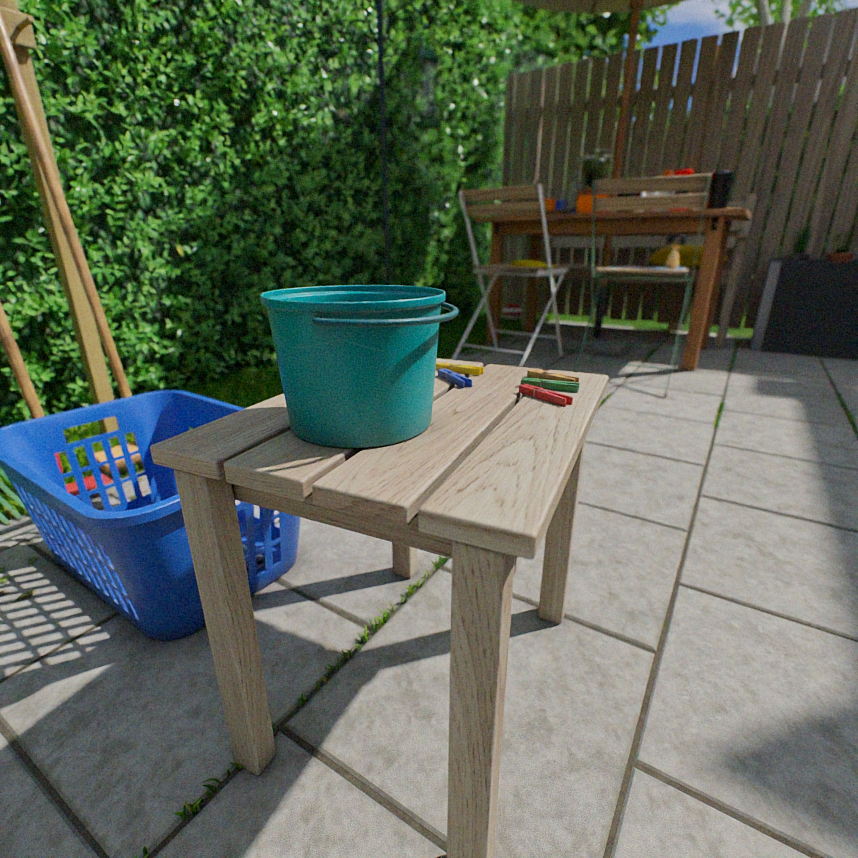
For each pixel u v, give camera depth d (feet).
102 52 5.105
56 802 1.821
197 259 6.630
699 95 9.823
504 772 1.909
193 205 6.491
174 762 1.950
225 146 6.716
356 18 7.552
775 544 3.354
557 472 1.284
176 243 6.146
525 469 1.301
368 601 2.824
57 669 2.381
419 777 1.892
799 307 8.788
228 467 1.344
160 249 6.216
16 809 1.789
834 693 2.244
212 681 2.313
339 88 6.994
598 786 1.860
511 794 1.833
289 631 2.612
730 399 6.448
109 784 1.871
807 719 2.122
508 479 1.246
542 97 11.571
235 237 6.825
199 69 6.213
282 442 1.482
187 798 1.822
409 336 1.354
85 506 2.130
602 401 6.306
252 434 1.550
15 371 3.733
